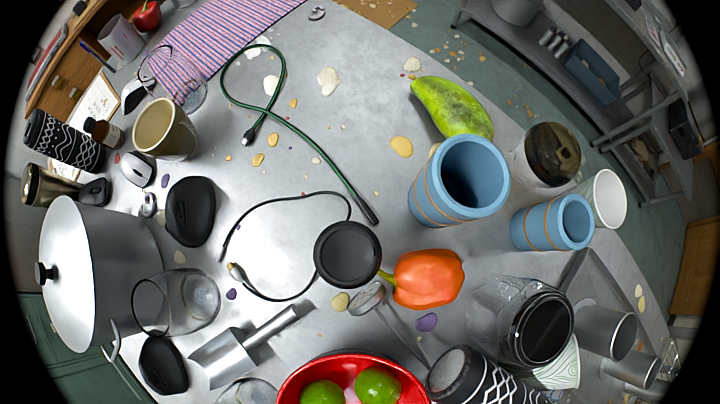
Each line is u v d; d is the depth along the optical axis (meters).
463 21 1.463
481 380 0.196
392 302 0.325
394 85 0.385
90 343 0.163
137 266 0.265
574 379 0.196
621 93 1.174
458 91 0.324
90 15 0.584
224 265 0.332
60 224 0.179
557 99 1.356
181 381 0.281
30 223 0.783
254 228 0.342
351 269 0.231
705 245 0.812
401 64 0.394
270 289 0.327
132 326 0.247
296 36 0.407
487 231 0.342
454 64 1.382
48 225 0.178
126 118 0.381
